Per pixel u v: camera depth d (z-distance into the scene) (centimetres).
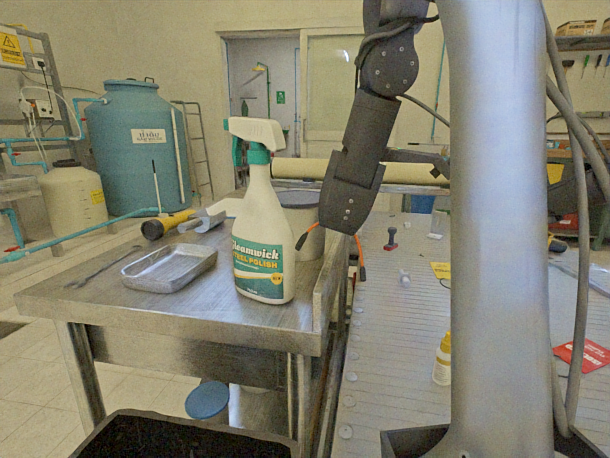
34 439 115.2
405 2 34.2
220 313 44.8
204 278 54.8
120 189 311.1
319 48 339.9
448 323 54.6
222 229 79.8
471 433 15.1
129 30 372.2
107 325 47.6
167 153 319.9
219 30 347.2
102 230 276.5
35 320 181.8
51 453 110.4
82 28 332.5
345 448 33.3
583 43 297.0
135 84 302.9
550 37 23.6
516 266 14.3
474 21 15.5
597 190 53.4
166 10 357.4
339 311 135.9
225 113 381.2
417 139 350.0
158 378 141.4
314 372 119.5
